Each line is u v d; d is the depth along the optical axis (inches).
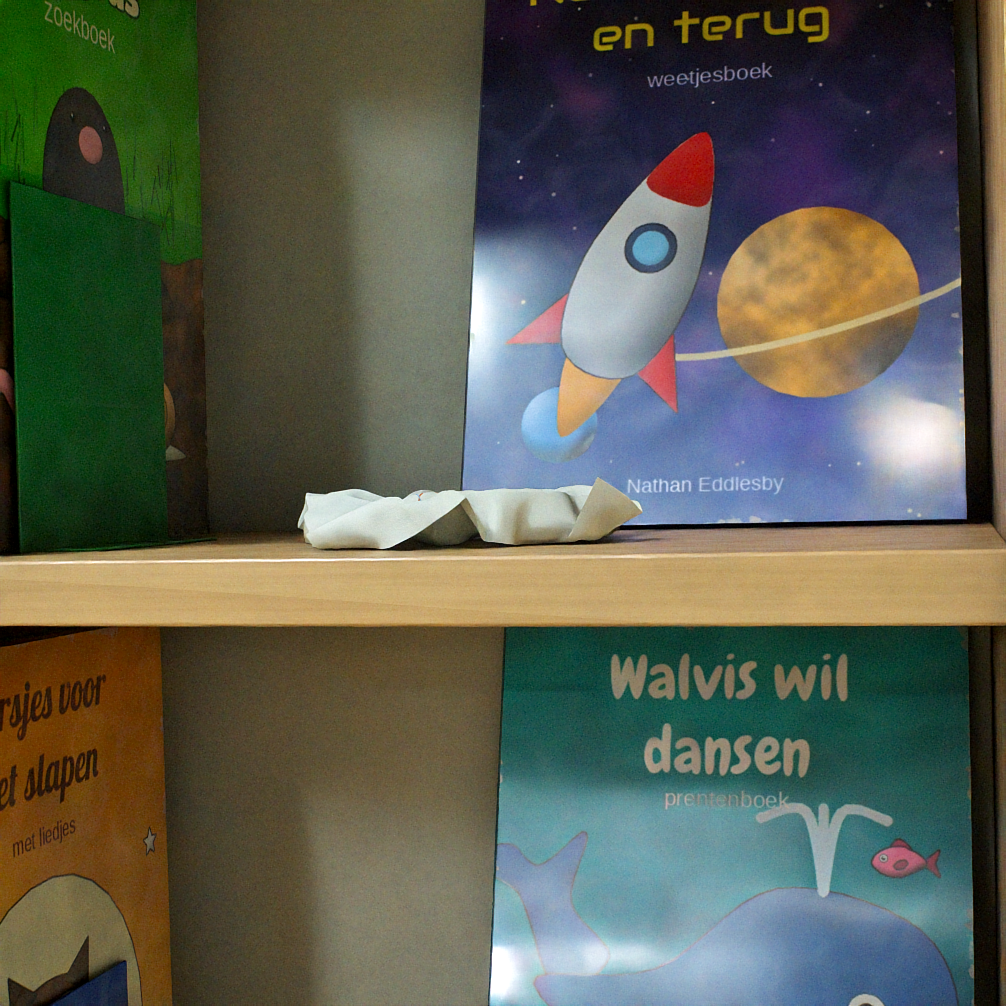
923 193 27.93
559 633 31.21
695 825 29.69
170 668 33.81
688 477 27.85
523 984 29.83
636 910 29.61
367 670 32.67
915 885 28.45
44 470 24.76
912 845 28.62
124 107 27.69
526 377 29.06
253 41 33.05
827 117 28.72
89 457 26.07
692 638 30.51
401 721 32.50
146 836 30.16
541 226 29.68
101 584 21.13
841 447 27.28
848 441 27.27
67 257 25.53
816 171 28.54
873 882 28.65
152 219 28.60
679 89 29.60
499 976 29.98
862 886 28.68
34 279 24.59
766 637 30.15
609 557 19.36
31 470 24.41
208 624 20.76
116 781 29.13
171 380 29.19
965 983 27.86
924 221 27.81
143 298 27.93
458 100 31.93
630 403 28.44
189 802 33.76
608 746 30.45
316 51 32.70
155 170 28.74
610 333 28.84
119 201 27.46
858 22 28.99
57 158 25.55
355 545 22.17
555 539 22.43
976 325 29.45
